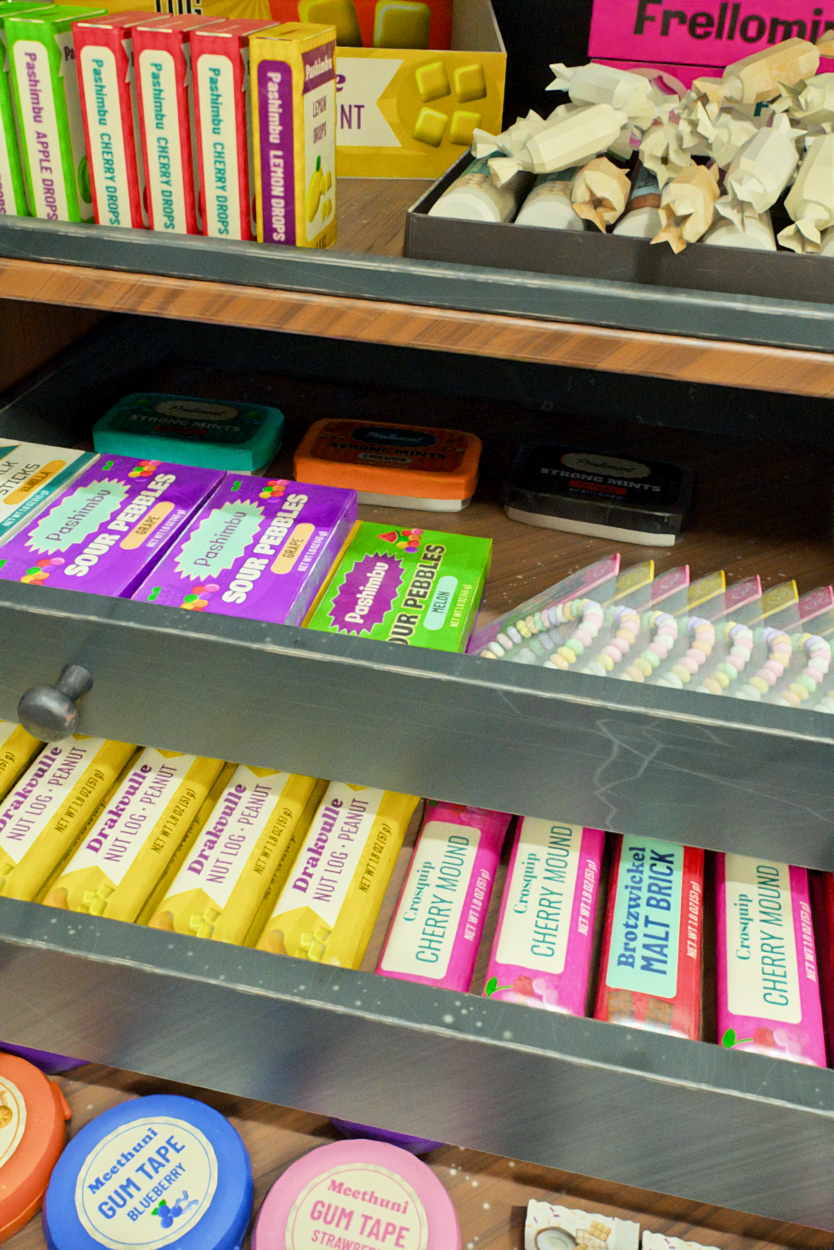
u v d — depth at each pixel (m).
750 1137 0.319
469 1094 0.336
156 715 0.405
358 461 0.564
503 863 0.447
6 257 0.364
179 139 0.348
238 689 0.390
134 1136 0.381
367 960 0.404
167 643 0.385
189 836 0.434
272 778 0.440
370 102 0.463
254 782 0.438
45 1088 0.395
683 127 0.364
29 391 0.557
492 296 0.335
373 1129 0.394
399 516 0.561
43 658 0.401
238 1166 0.374
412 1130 0.352
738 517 0.578
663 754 0.366
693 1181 0.335
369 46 0.576
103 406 0.636
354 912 0.387
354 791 0.436
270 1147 0.404
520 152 0.358
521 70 0.658
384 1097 0.346
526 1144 0.343
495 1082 0.330
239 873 0.397
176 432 0.582
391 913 0.423
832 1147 0.313
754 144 0.338
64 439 0.598
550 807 0.388
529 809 0.391
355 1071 0.342
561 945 0.378
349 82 0.458
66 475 0.485
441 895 0.412
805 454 0.646
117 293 0.360
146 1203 0.362
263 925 0.404
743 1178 0.329
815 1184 0.324
